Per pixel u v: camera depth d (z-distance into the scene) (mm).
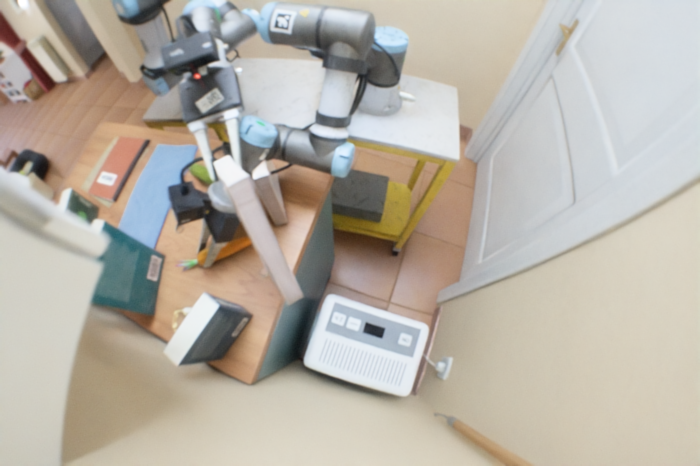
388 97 616
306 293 804
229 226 456
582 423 278
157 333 501
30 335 73
